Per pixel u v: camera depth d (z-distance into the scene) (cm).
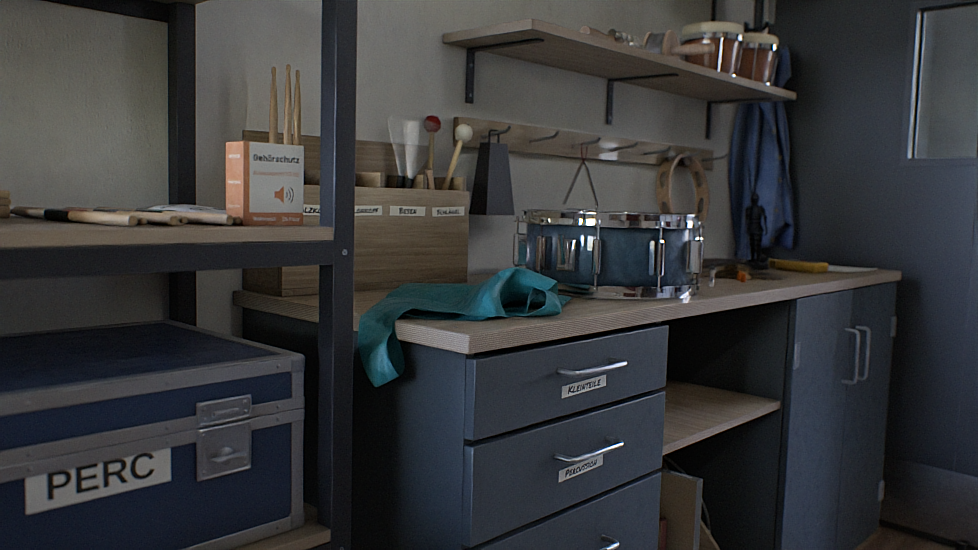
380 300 139.0
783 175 289.2
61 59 127.6
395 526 126.0
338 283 110.3
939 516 263.7
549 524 128.2
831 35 283.4
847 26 279.2
